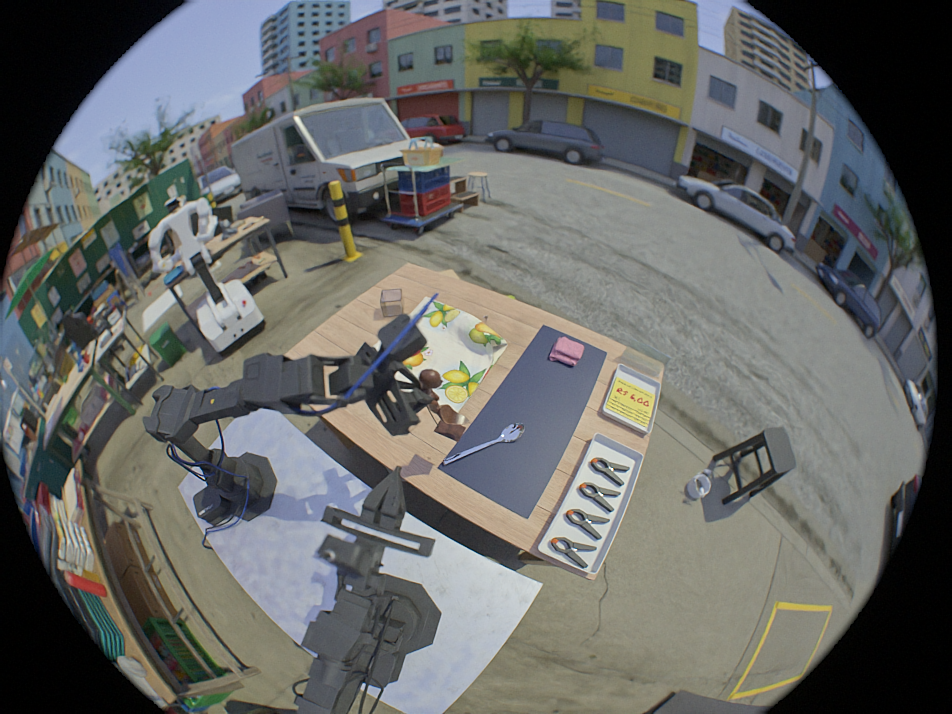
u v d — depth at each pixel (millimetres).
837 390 1562
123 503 909
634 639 740
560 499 632
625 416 772
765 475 886
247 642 636
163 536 895
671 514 1168
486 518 608
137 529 835
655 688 469
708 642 573
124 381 1517
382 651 282
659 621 777
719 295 2583
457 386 847
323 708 113
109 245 2541
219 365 1850
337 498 615
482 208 3752
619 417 773
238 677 373
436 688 312
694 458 1368
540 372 885
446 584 494
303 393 274
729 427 1478
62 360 1169
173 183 3454
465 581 499
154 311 2511
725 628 593
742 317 2334
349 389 317
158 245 1154
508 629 419
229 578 875
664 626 748
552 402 813
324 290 2439
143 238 3338
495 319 1048
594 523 581
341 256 2862
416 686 312
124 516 735
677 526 1116
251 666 526
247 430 718
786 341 2117
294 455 681
